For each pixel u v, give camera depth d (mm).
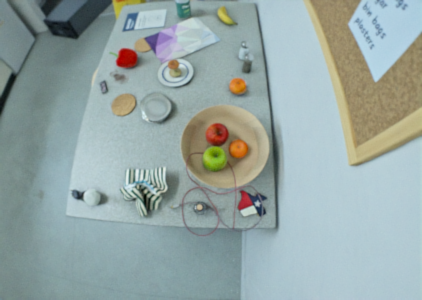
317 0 342
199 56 829
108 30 1870
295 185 542
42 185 1411
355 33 247
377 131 227
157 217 650
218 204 663
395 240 192
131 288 1223
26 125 1564
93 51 1786
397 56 174
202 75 800
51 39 1885
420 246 151
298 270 470
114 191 672
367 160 254
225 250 1305
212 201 666
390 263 192
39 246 1274
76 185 676
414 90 159
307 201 463
